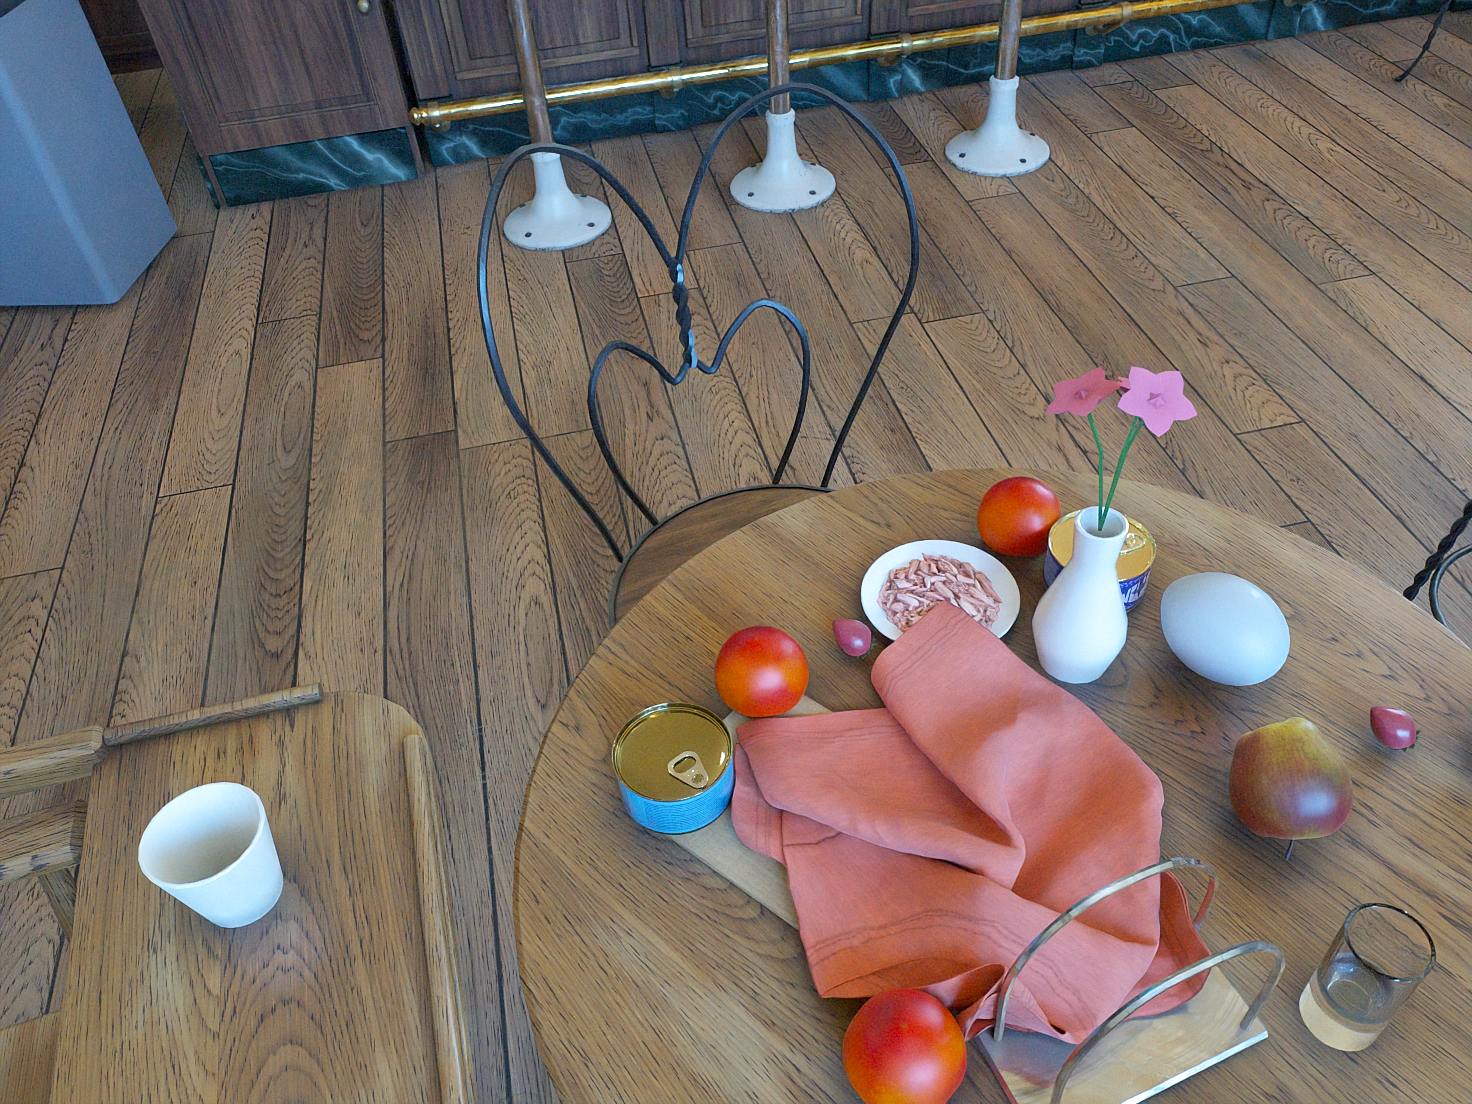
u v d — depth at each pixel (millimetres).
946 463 2029
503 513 1998
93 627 1854
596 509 1992
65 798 1615
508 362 2329
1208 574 699
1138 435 2055
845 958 585
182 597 1893
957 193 2733
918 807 640
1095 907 595
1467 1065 543
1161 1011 561
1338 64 3137
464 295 2525
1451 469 1945
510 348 2365
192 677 1765
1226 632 672
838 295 2441
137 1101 556
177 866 611
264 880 608
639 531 1946
